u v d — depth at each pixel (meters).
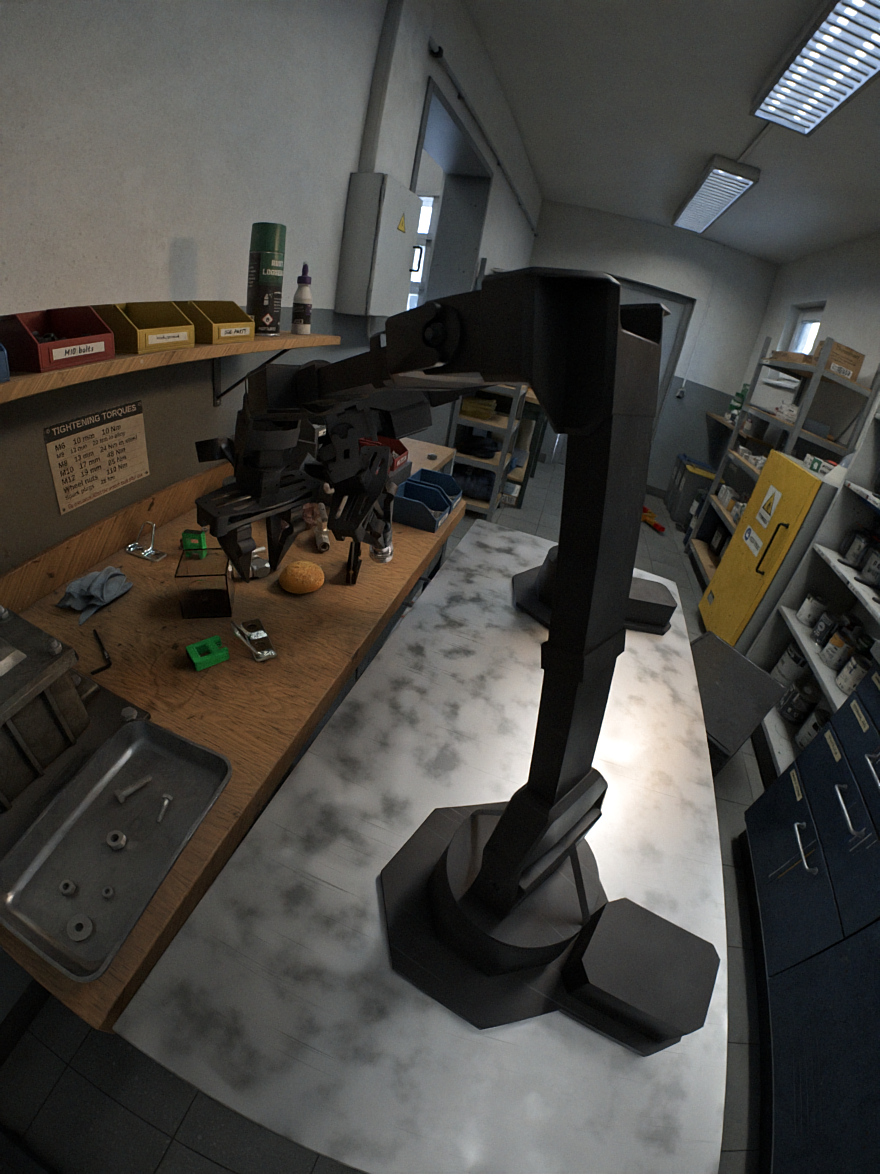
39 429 0.532
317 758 0.461
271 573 0.766
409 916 0.336
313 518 0.906
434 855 0.386
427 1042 0.260
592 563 0.185
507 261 3.023
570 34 1.060
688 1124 0.206
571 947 0.327
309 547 0.858
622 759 0.523
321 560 0.826
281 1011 0.261
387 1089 0.228
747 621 2.019
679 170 2.080
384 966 0.305
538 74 1.426
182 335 0.497
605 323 0.144
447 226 2.209
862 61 0.540
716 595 2.422
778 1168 0.450
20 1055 0.540
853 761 0.923
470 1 0.947
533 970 0.308
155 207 0.547
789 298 2.895
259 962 0.287
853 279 1.955
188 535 0.738
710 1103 0.218
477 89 1.403
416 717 0.532
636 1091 0.232
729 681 1.482
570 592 0.198
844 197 1.503
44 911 0.270
